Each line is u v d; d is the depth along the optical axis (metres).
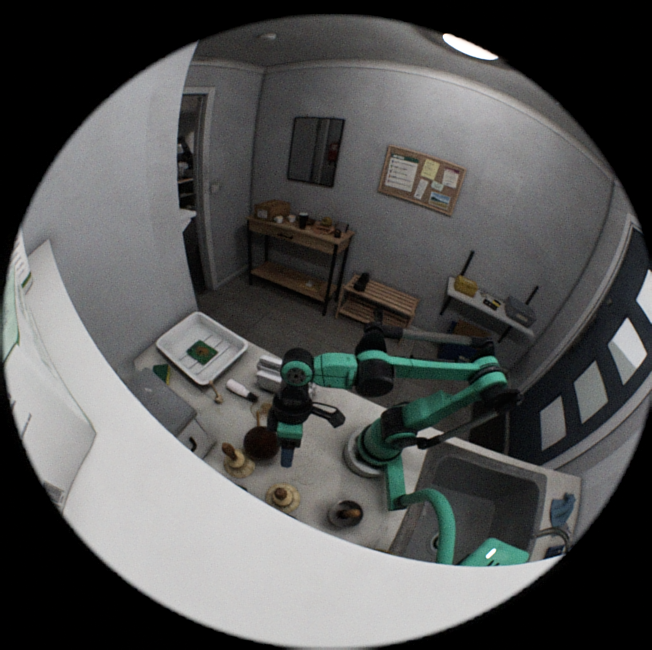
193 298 0.863
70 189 0.225
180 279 0.758
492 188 1.262
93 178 0.277
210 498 0.067
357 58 0.865
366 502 0.497
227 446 0.416
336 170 1.710
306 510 0.467
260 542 0.059
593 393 0.804
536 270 1.428
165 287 0.707
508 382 1.996
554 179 0.916
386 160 1.485
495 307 1.644
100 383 0.087
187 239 3.256
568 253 1.176
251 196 2.196
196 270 2.645
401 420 0.429
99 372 0.091
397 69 0.888
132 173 0.383
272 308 2.325
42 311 0.104
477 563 0.112
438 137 1.204
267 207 1.838
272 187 2.041
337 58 0.905
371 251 2.064
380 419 0.489
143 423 0.081
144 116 0.281
